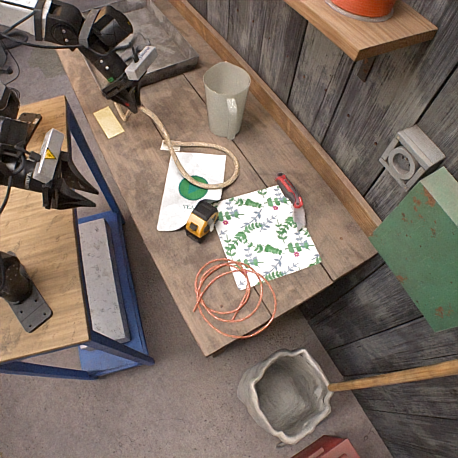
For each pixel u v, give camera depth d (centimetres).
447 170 54.0
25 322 66.1
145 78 95.0
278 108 90.0
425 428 96.5
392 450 128.1
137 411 135.3
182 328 151.7
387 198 71.5
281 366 143.1
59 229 76.7
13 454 123.3
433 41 45.1
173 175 84.4
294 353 107.9
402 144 54.9
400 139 54.7
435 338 75.9
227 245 77.6
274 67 85.8
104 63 66.7
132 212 80.0
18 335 65.8
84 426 130.9
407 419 105.2
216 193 82.2
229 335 68.8
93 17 60.2
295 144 91.1
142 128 91.1
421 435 100.7
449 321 56.9
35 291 69.1
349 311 111.8
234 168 86.9
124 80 67.9
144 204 81.1
